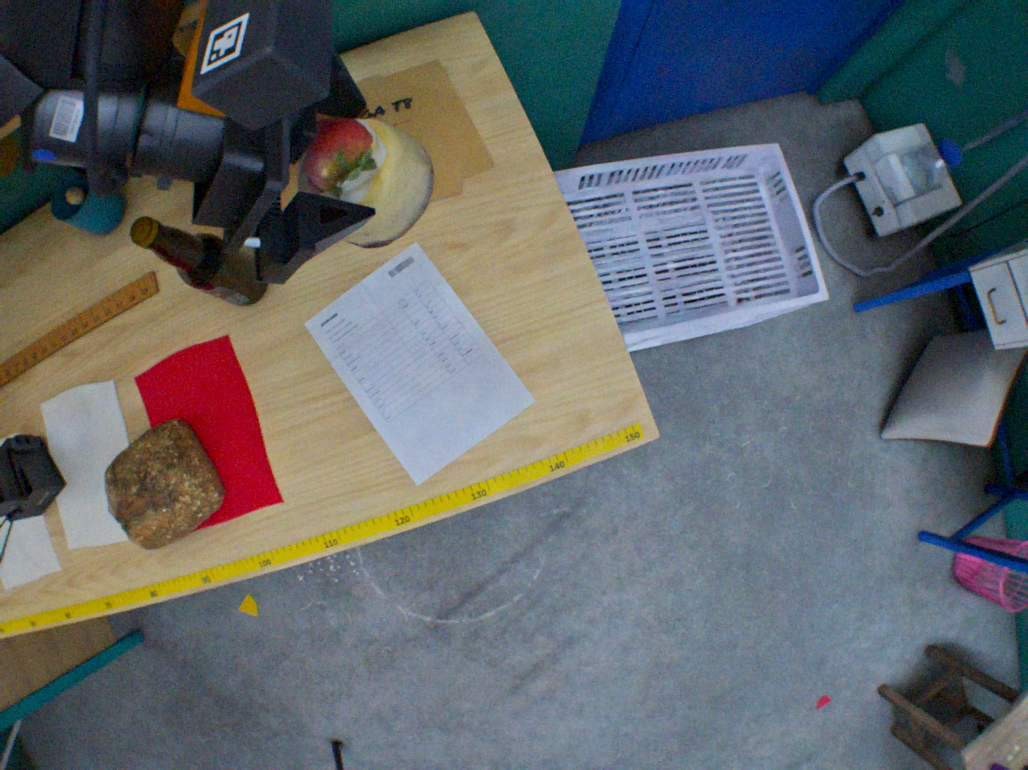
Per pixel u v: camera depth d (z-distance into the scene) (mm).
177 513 536
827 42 1148
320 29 120
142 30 131
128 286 624
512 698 1344
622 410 612
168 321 625
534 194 634
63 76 126
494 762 1325
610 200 1131
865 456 1390
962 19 938
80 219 565
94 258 633
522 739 1332
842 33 1108
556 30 791
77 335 619
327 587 1373
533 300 623
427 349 619
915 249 1342
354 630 1363
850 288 1432
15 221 657
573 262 626
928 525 1369
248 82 110
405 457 609
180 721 1332
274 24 102
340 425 613
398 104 642
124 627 1359
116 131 164
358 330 621
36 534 601
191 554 600
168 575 598
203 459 578
